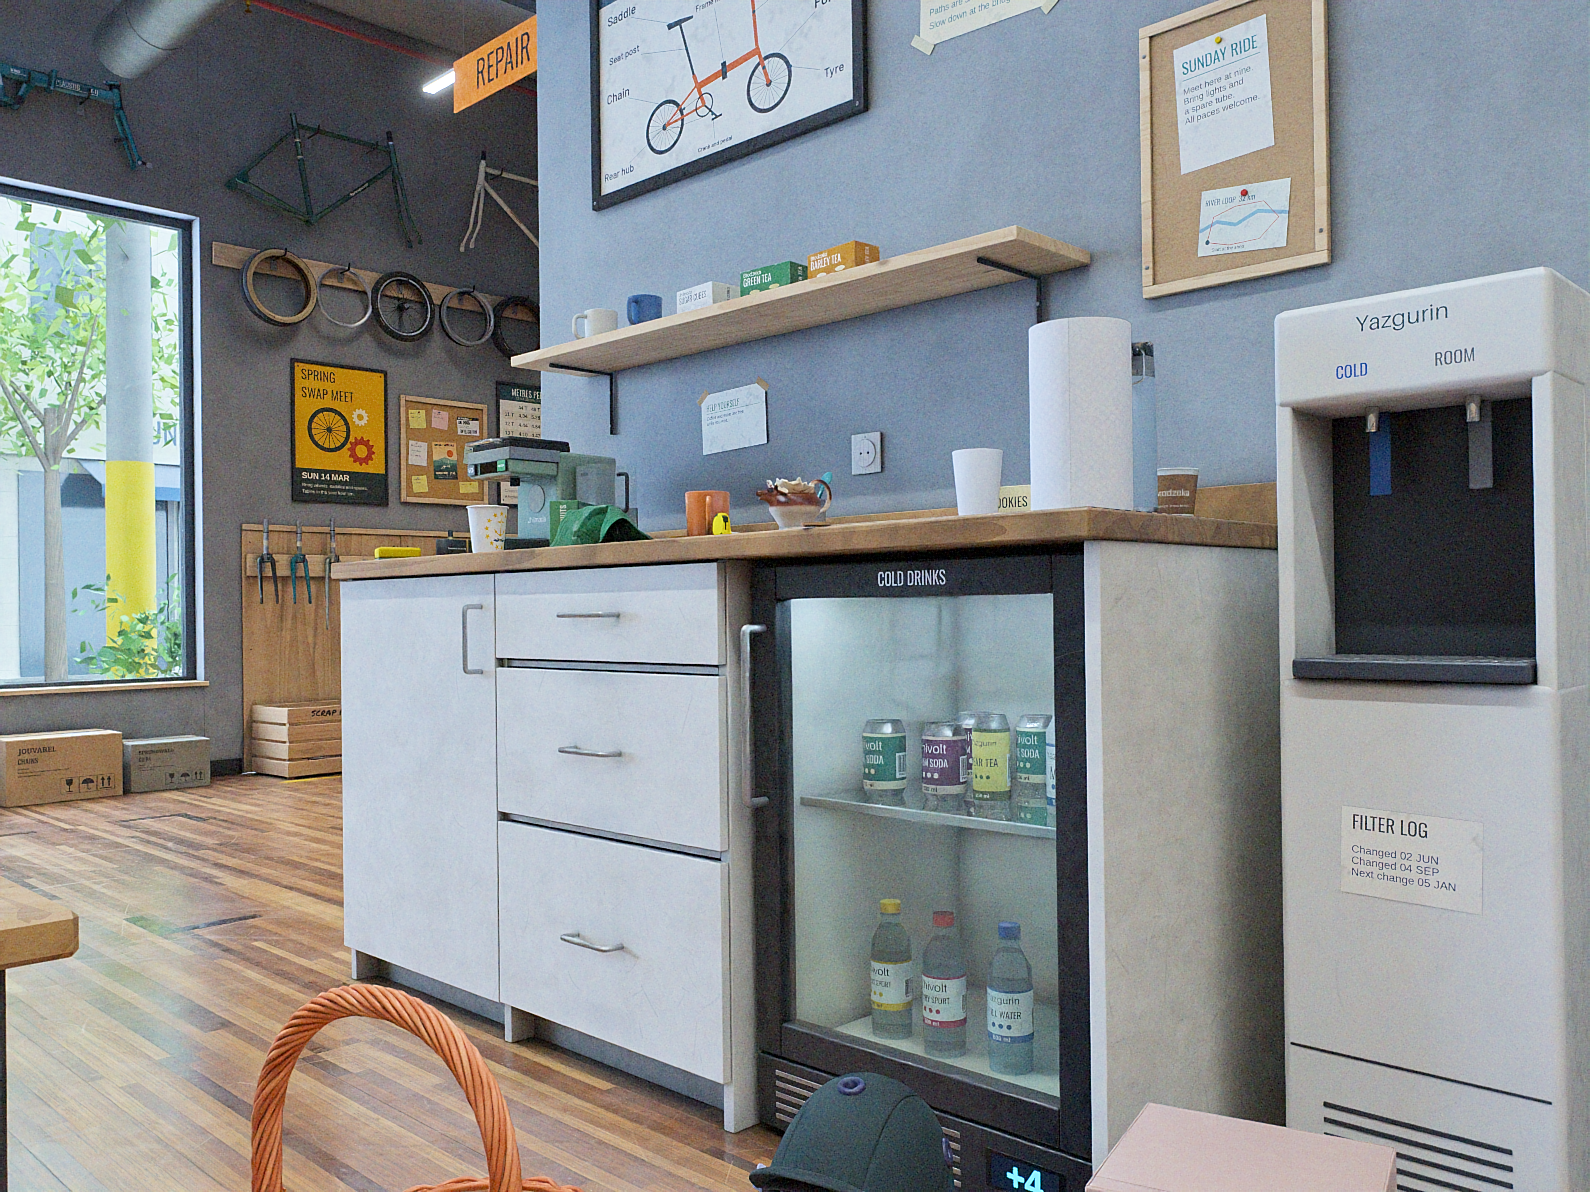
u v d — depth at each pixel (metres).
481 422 7.376
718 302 2.581
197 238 6.278
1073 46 2.163
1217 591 1.688
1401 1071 1.438
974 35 2.306
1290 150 1.892
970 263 2.124
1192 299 2.015
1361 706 1.467
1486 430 1.449
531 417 7.629
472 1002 2.518
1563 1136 1.330
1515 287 1.353
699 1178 1.769
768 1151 1.854
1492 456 1.486
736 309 2.430
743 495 2.736
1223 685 1.697
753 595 1.932
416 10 6.788
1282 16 1.900
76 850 4.327
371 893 2.664
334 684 6.723
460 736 2.417
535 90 7.686
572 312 3.163
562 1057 2.256
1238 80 1.947
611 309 3.053
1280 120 1.902
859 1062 1.788
